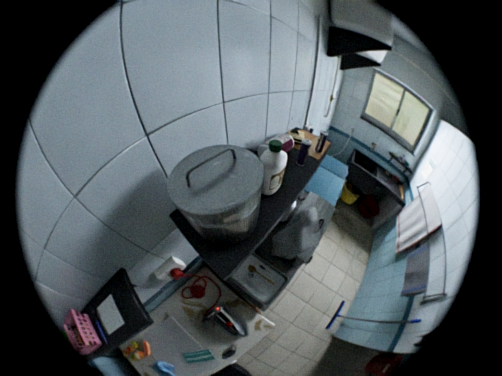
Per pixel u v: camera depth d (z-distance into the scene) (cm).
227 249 29.1
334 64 63.5
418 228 53.3
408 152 90.3
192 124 26.5
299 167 46.4
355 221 173.9
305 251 58.8
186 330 46.6
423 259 29.2
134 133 17.3
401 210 103.4
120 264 25.3
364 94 101.7
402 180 117.3
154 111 18.1
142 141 19.6
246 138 44.2
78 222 12.0
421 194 62.1
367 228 163.4
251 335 47.6
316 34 28.4
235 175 21.9
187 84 19.4
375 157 143.7
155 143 22.1
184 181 21.4
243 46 20.0
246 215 22.3
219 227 21.1
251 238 30.7
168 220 35.9
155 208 30.1
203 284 67.4
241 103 33.2
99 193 15.7
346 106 134.8
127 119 14.7
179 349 36.0
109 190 17.6
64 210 8.4
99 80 6.0
